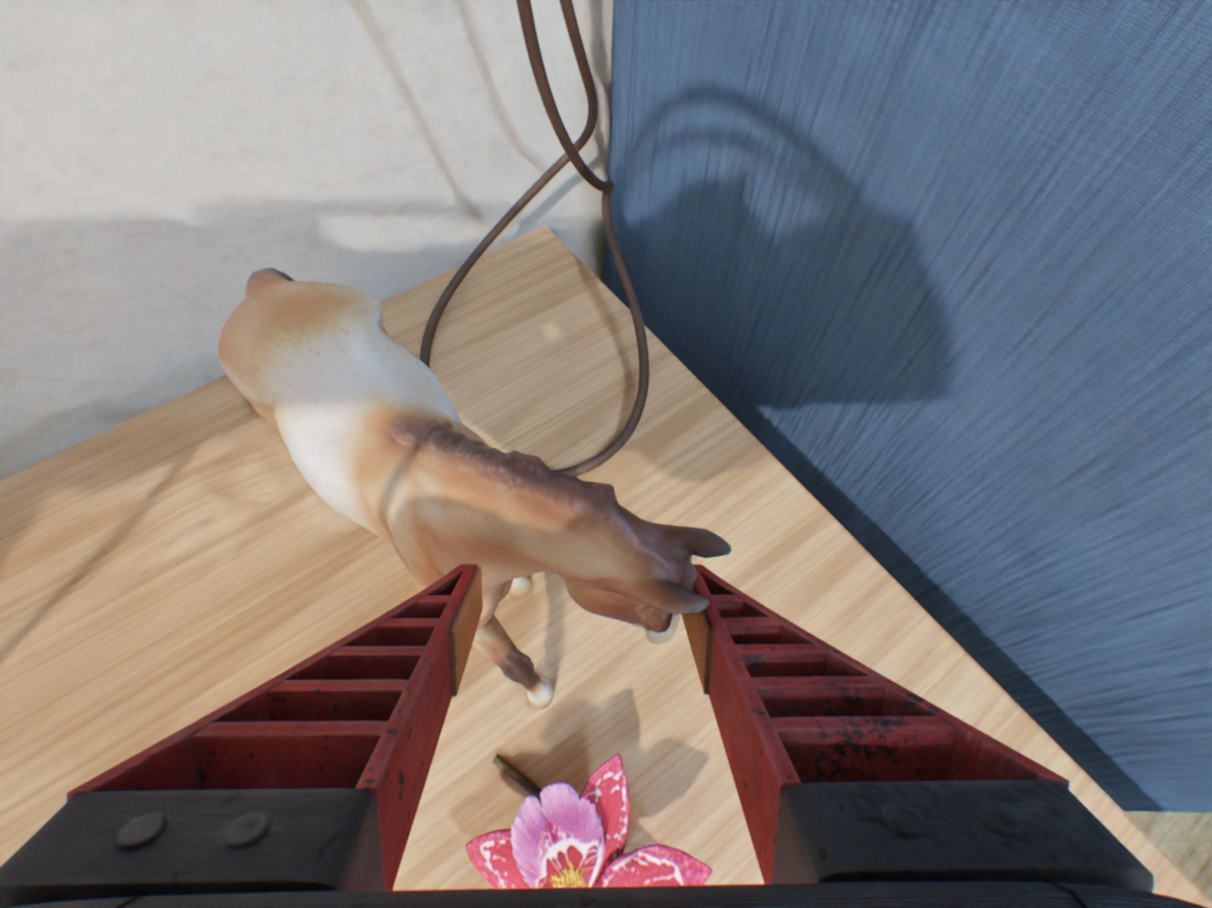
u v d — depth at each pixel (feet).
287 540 0.911
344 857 0.215
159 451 0.987
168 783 0.267
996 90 0.647
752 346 1.253
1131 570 0.801
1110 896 0.179
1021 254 0.715
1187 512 0.706
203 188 0.916
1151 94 0.546
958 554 1.067
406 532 0.513
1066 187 0.639
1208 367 0.618
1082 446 0.773
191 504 0.940
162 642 0.834
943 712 0.295
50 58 0.718
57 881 0.202
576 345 1.107
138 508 0.935
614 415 1.030
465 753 0.768
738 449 0.998
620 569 0.394
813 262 0.994
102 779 0.246
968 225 0.750
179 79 0.805
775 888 0.181
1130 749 0.954
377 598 0.868
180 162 0.874
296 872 0.207
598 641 0.840
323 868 0.209
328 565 0.892
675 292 1.373
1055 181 0.645
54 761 0.759
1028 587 0.967
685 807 0.740
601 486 0.412
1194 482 0.684
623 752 0.770
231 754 0.276
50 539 0.909
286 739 0.275
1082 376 0.728
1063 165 0.631
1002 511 0.934
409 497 0.499
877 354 0.976
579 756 0.767
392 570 0.889
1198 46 0.507
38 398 0.991
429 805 0.739
